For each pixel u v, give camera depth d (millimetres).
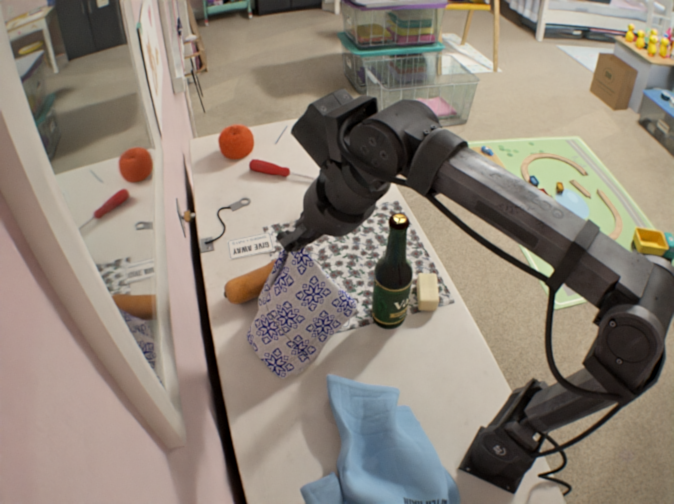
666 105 2647
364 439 686
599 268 344
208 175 1134
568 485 627
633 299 329
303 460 679
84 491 185
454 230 2181
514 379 1663
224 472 653
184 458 427
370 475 650
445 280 911
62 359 211
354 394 727
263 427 715
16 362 160
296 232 591
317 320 769
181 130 1308
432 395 750
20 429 146
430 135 411
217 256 955
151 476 302
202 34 3951
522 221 373
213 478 548
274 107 2935
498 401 738
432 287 858
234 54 3563
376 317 824
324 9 4311
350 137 442
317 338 786
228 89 3133
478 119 2850
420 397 748
